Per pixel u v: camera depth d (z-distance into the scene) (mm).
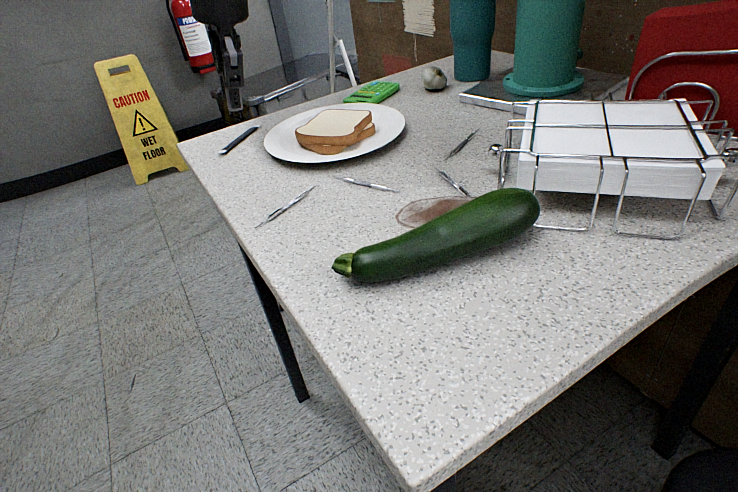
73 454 1141
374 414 302
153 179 2443
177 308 1545
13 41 2196
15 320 1610
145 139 2357
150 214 2122
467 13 747
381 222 488
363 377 327
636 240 408
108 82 2223
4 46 2192
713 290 798
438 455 273
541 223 448
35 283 1784
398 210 503
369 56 1512
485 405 296
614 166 399
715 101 525
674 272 370
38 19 2198
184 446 1114
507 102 680
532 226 446
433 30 1173
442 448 277
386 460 288
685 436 980
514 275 393
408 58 1321
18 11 2164
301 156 621
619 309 346
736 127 529
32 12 2181
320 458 1044
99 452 1133
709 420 924
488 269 403
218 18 570
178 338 1426
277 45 2803
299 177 602
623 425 1011
